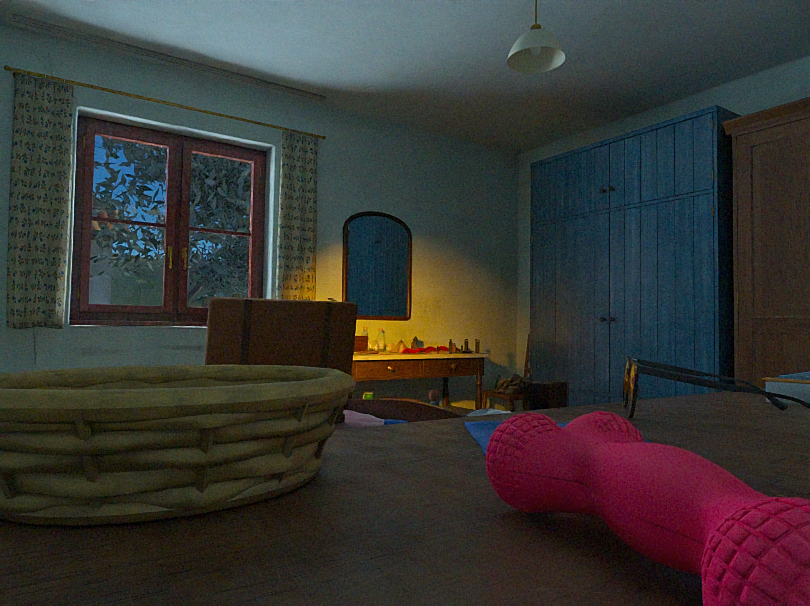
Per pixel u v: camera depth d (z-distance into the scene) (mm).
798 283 2586
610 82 3456
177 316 3433
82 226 3144
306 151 3725
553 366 3725
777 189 2673
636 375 458
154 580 166
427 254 4329
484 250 4653
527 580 170
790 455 349
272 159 3685
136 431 206
